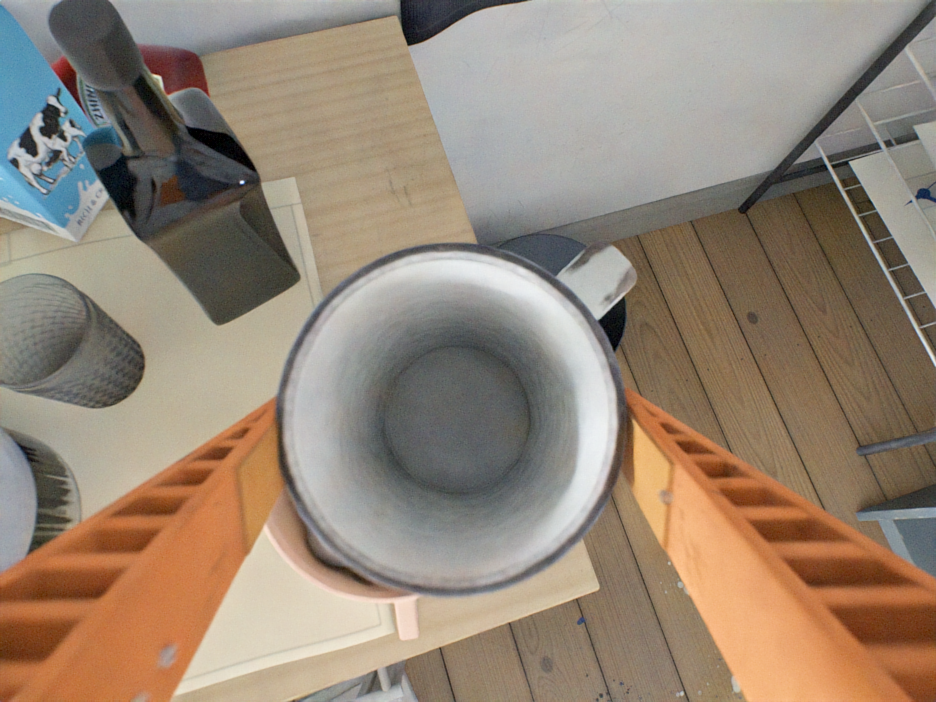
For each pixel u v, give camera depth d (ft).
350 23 2.161
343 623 1.524
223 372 1.690
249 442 0.430
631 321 4.581
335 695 3.344
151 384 1.668
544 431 0.681
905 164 3.942
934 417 4.506
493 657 3.863
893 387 4.555
